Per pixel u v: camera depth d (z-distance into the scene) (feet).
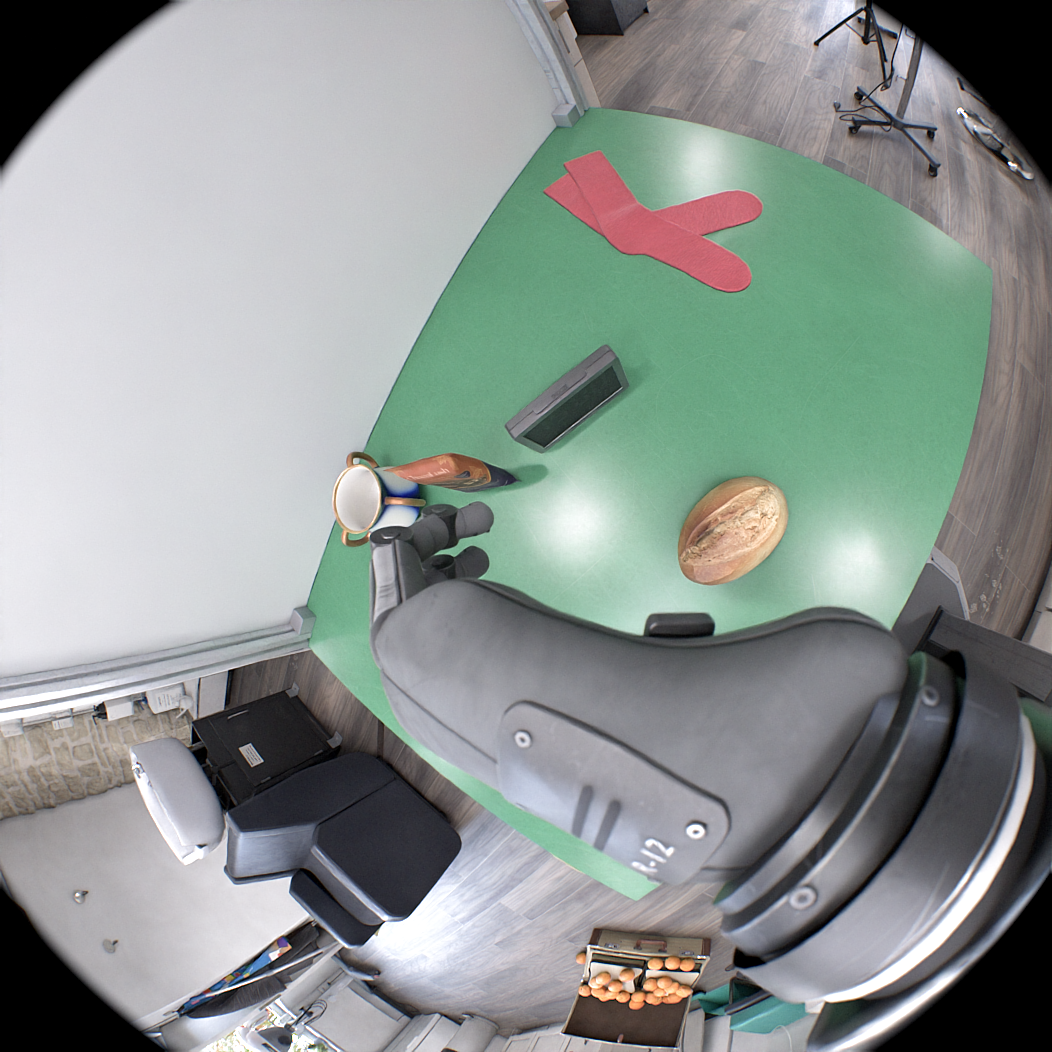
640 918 3.767
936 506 1.105
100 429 0.881
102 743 4.187
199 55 0.325
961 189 1.785
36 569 0.768
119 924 1.973
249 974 3.050
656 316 1.572
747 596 1.454
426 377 2.022
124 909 2.337
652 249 1.540
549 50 1.131
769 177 1.289
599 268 1.661
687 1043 2.443
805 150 2.834
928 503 1.123
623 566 1.651
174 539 1.372
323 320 1.510
